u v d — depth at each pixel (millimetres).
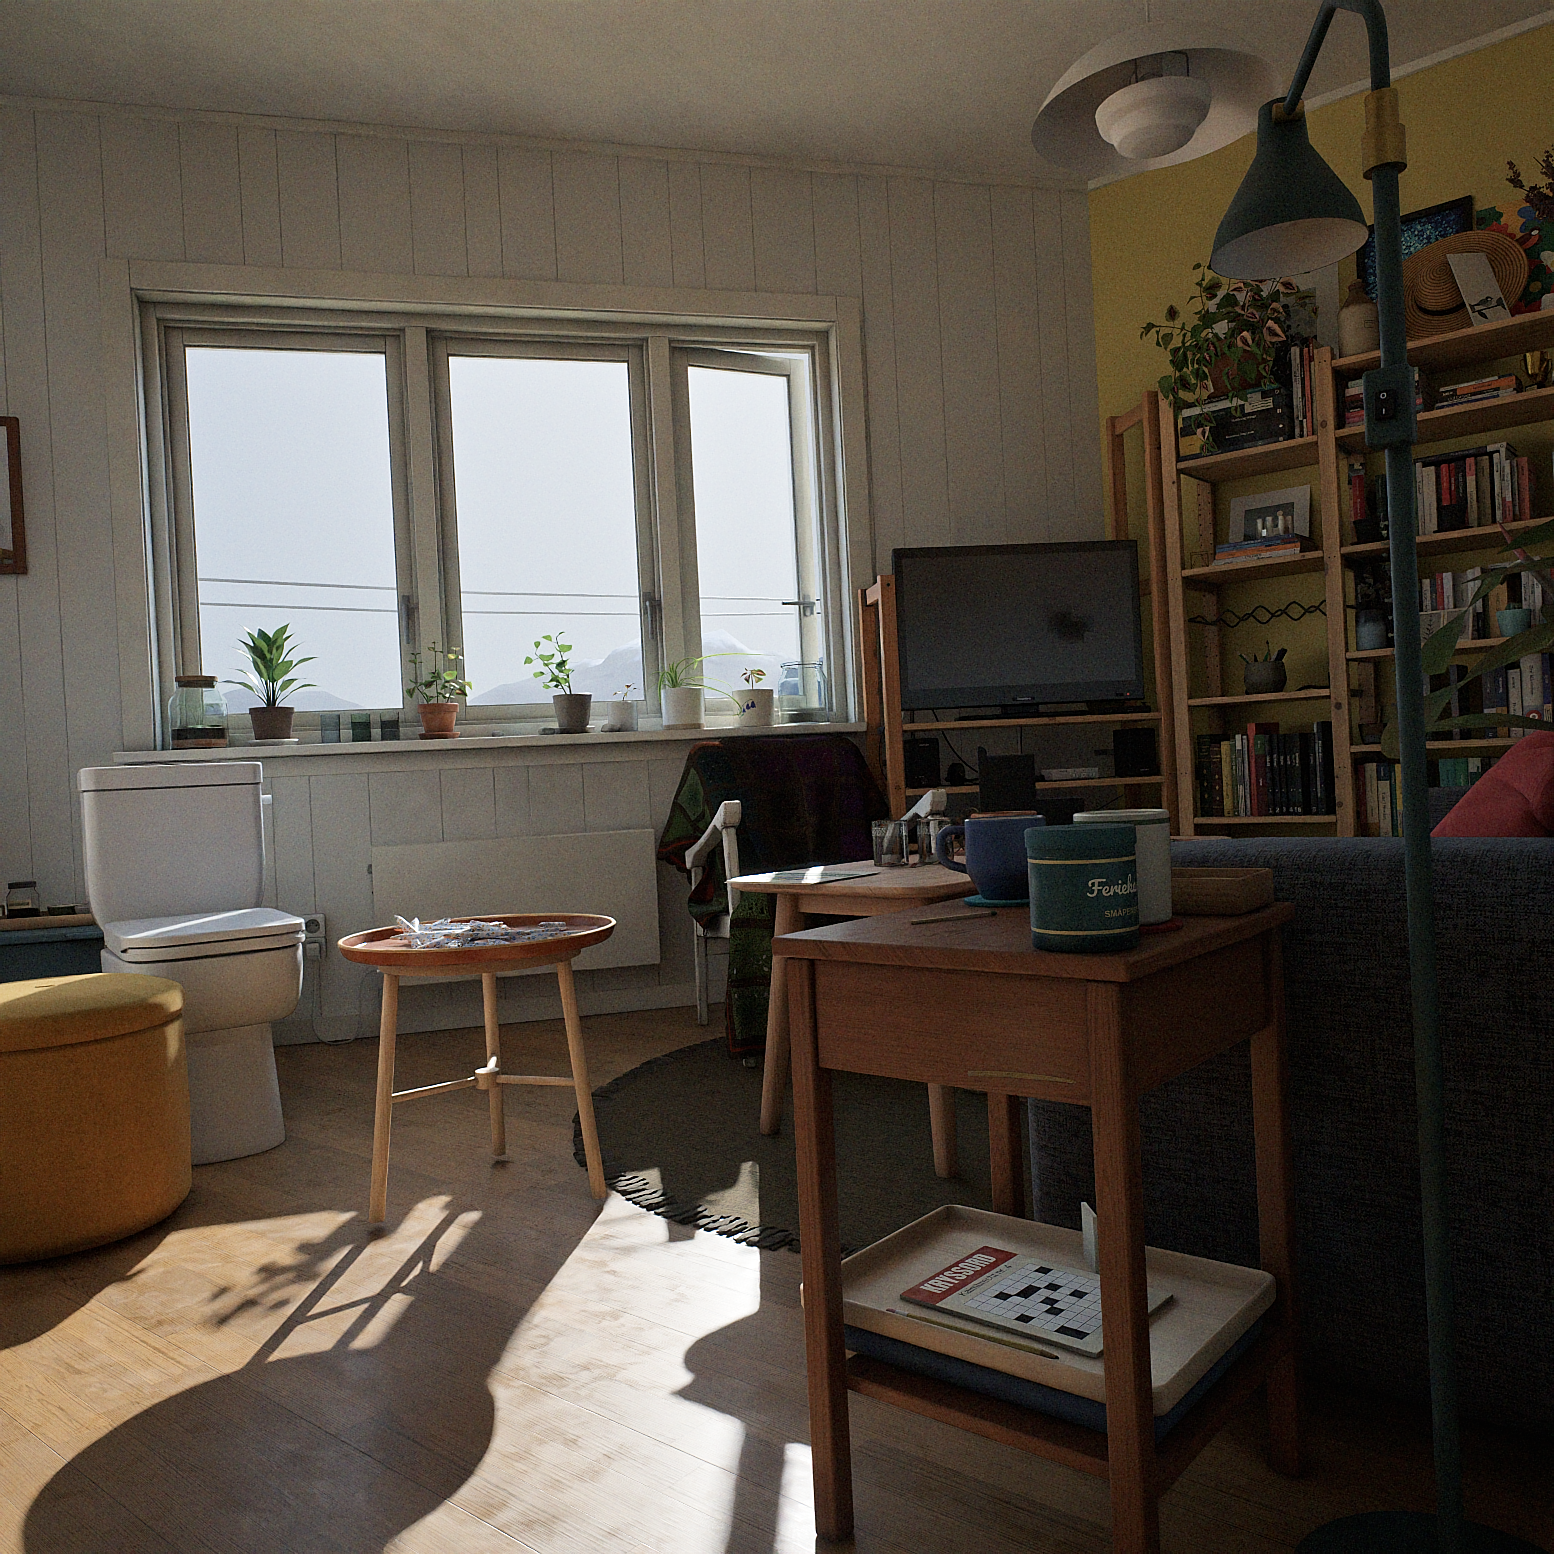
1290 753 3587
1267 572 3728
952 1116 2131
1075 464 4187
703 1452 1298
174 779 2807
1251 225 1261
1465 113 3482
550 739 3622
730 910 3032
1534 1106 1122
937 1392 1109
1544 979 1115
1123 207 4131
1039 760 4143
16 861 3365
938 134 3827
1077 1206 1421
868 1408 1371
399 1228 2007
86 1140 1944
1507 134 3418
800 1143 1142
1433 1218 982
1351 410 3449
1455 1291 1170
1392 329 979
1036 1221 1478
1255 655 3637
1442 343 3274
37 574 3385
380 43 3217
